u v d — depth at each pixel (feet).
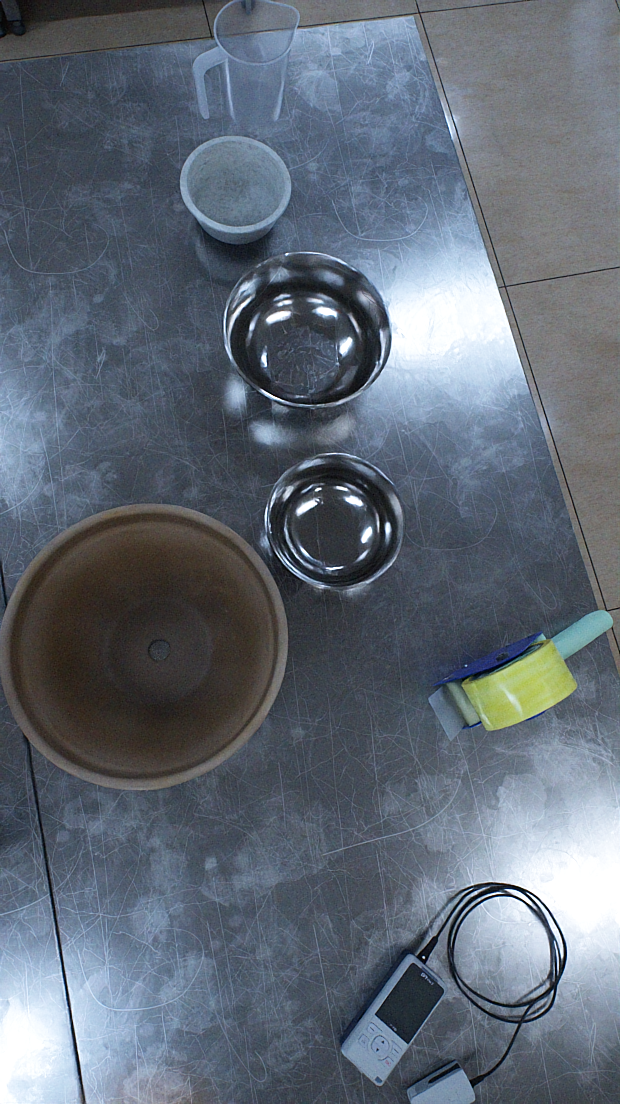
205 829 2.626
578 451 6.127
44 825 2.582
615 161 6.780
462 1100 2.436
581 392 6.245
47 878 2.555
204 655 2.724
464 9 6.998
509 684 2.226
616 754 2.814
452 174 3.303
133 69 3.271
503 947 2.631
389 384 3.057
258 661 2.515
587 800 2.767
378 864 2.653
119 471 2.876
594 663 2.882
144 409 2.939
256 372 2.960
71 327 2.986
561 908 2.677
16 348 2.946
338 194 3.228
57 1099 2.410
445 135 3.344
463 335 3.136
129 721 2.579
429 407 3.051
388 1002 2.469
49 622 2.501
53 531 2.804
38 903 2.528
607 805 2.770
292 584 2.842
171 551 2.620
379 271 3.165
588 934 2.666
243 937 2.562
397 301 3.142
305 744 2.719
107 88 3.239
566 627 2.903
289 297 3.005
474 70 6.857
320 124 3.297
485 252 3.232
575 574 2.953
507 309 6.352
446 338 3.126
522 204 6.592
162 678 2.696
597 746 2.814
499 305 3.182
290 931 2.580
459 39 6.918
